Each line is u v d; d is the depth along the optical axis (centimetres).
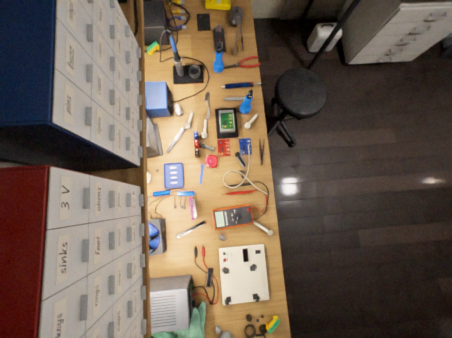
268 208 85.1
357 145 183.6
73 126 26.7
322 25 173.3
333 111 187.7
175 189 84.3
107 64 37.4
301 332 156.9
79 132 27.9
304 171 177.2
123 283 37.5
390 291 165.1
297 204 172.4
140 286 45.4
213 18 98.1
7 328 19.8
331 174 178.1
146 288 46.9
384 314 162.2
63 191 24.1
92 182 30.1
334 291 162.9
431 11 141.1
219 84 92.7
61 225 23.4
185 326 63.6
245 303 78.8
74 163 41.9
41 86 23.8
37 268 20.8
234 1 100.2
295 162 178.1
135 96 51.1
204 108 90.6
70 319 24.0
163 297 64.6
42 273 21.3
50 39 24.8
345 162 180.5
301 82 128.4
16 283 20.5
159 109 81.0
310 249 167.1
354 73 195.1
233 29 97.7
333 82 192.4
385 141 185.6
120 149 40.3
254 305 78.9
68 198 24.8
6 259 20.8
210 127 89.3
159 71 92.3
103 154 37.1
